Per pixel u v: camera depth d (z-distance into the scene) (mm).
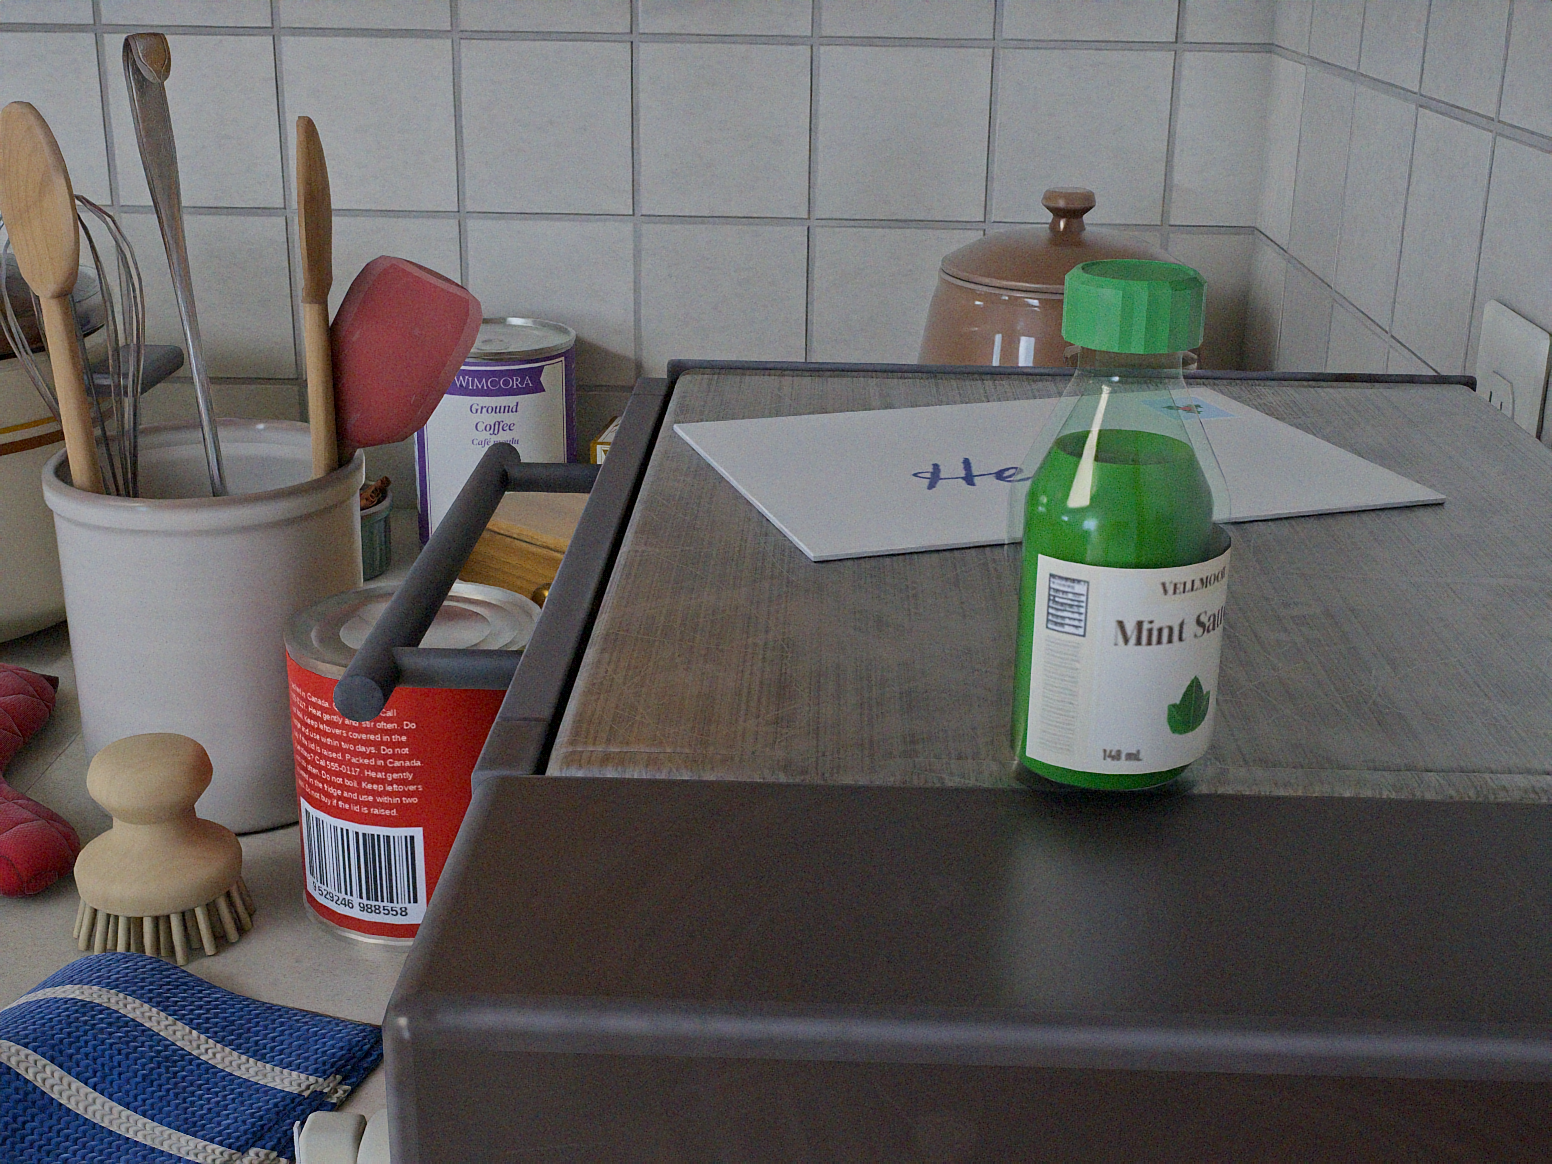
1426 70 872
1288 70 1139
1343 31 1017
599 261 1240
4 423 979
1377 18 953
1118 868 331
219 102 1214
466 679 455
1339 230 1015
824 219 1226
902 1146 290
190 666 814
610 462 575
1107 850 337
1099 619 336
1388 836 343
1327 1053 283
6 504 990
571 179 1223
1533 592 467
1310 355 1070
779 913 314
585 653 426
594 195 1226
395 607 481
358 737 729
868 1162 291
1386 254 928
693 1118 289
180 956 744
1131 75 1191
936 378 668
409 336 809
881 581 468
